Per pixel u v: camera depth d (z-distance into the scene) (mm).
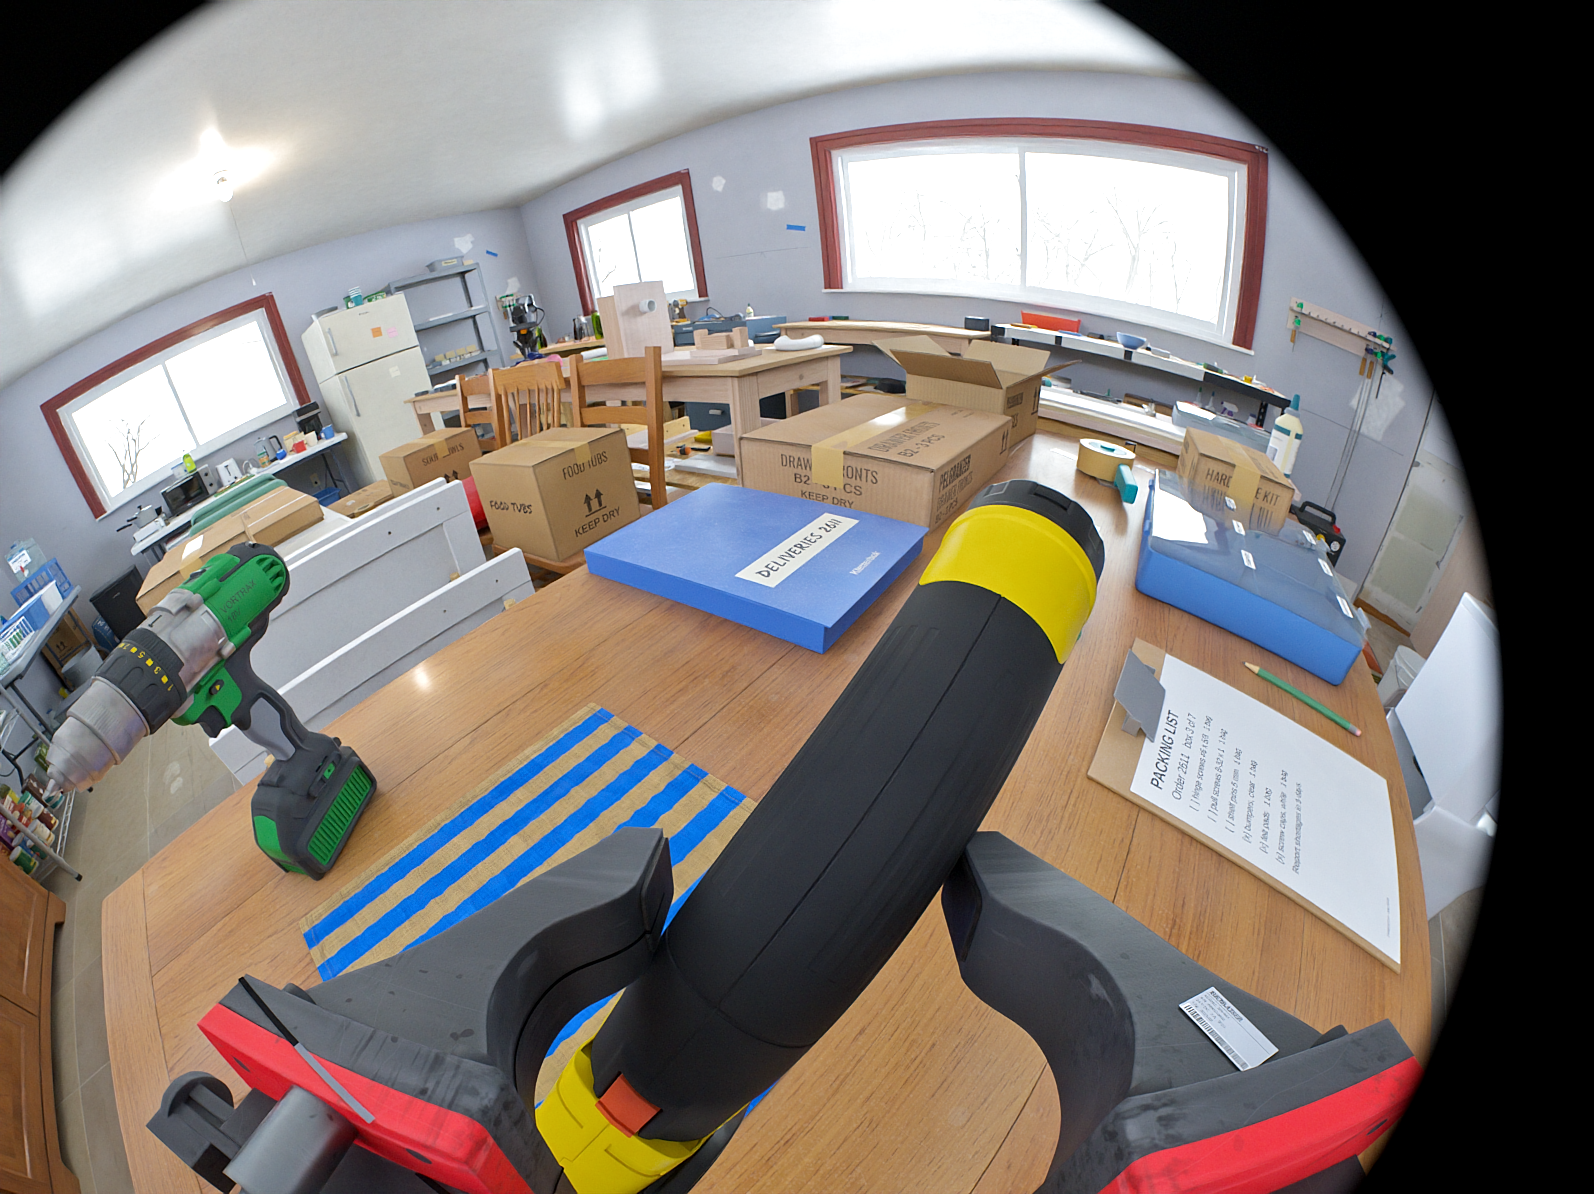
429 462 1839
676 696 449
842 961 78
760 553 547
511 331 2013
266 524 1178
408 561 854
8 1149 453
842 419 739
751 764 382
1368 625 256
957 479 606
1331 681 297
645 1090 88
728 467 1669
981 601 90
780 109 1973
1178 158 888
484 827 376
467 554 926
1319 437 1146
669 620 536
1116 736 329
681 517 650
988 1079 201
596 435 1336
